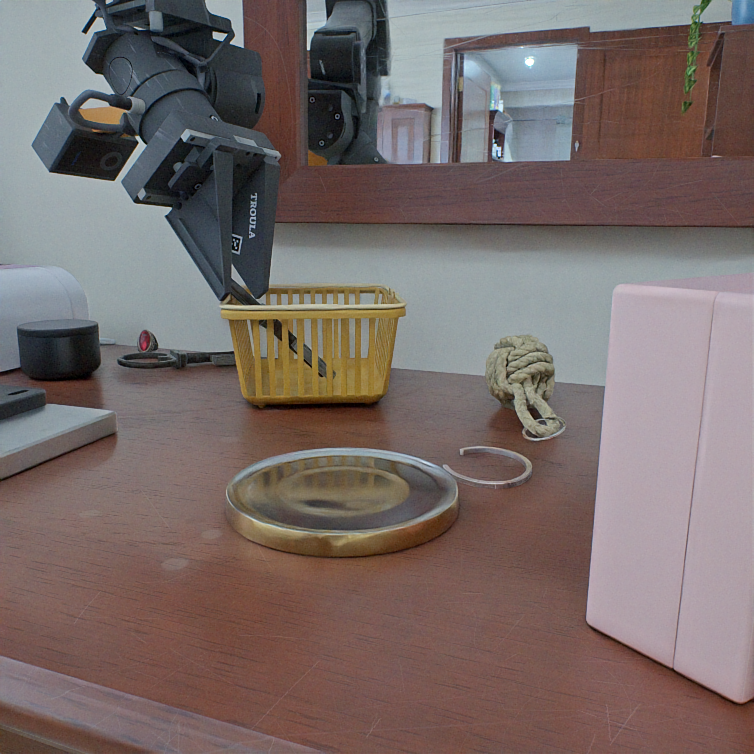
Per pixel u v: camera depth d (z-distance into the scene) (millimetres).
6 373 653
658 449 219
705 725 203
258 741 197
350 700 212
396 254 685
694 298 204
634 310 219
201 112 503
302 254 721
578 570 292
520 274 646
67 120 540
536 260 639
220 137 488
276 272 736
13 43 797
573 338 641
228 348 776
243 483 362
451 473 395
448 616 257
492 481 383
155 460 421
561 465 419
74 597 268
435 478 372
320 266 716
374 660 231
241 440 461
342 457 404
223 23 540
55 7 768
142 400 560
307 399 531
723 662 211
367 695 214
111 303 821
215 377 644
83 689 218
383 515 325
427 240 671
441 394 588
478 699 213
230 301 554
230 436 469
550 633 247
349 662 230
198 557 301
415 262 680
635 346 221
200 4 520
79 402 552
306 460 399
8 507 351
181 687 217
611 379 229
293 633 246
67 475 395
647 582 228
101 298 825
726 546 206
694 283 227
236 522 324
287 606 263
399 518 322
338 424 499
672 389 213
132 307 811
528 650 237
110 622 252
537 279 642
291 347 553
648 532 225
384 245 688
